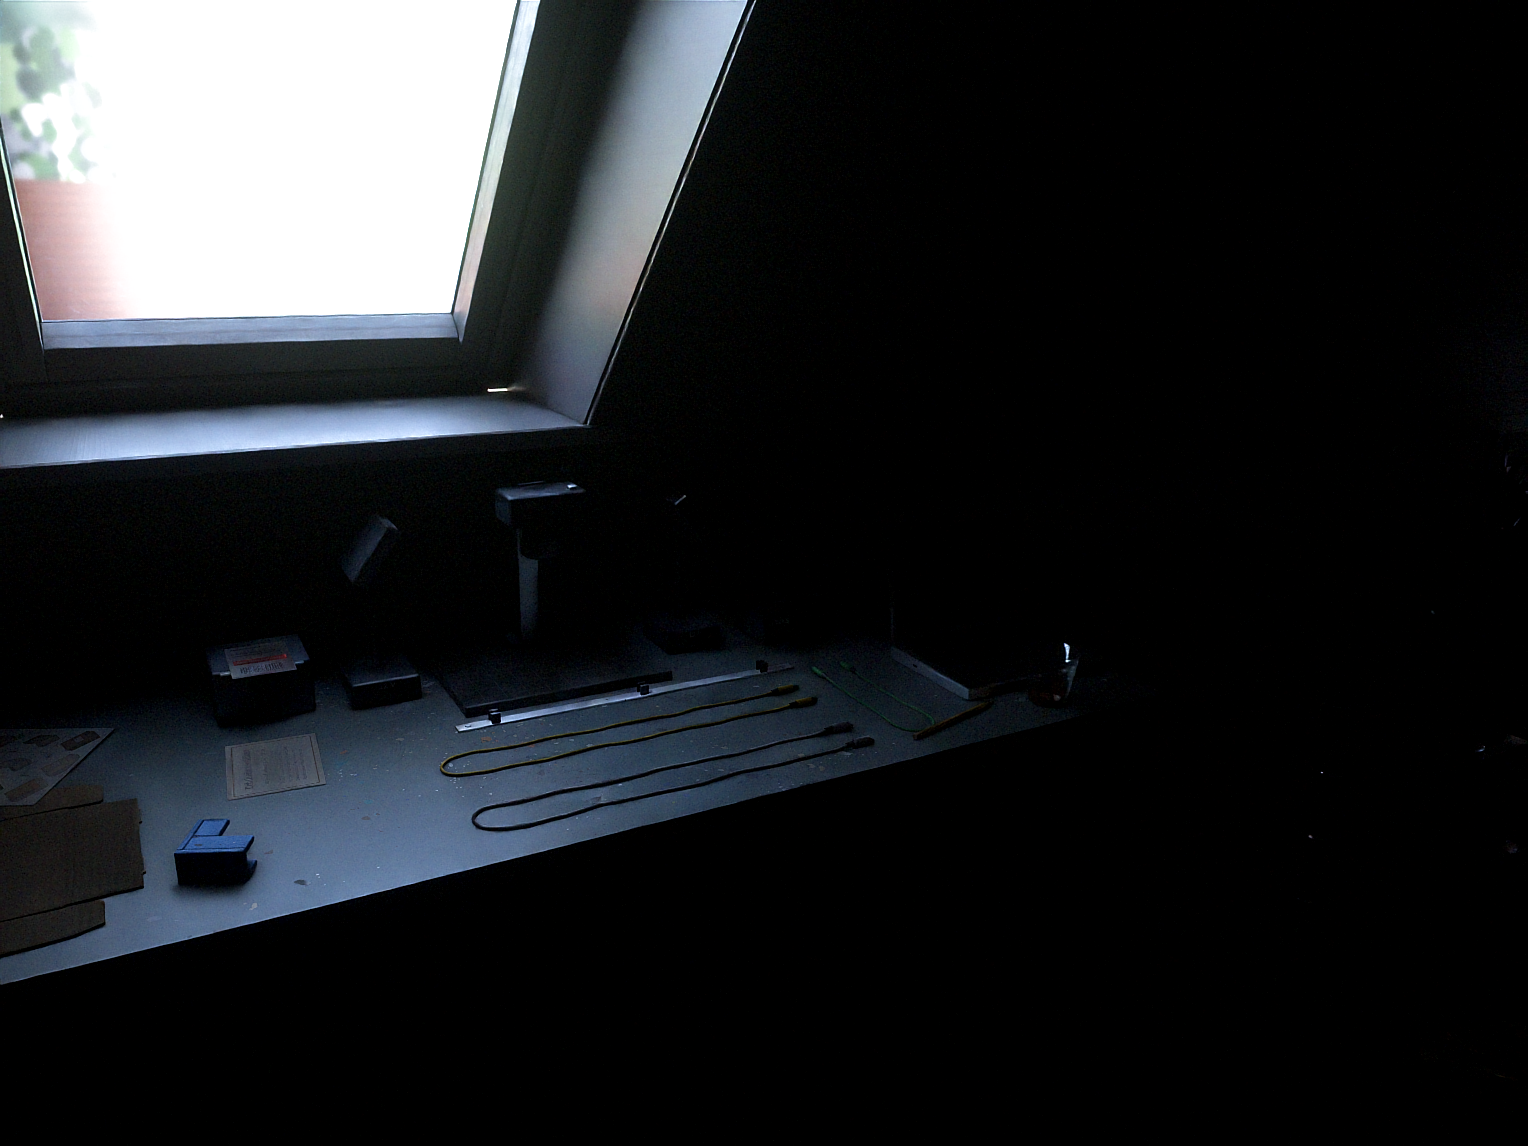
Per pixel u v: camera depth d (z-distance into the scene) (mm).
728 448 1827
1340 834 2012
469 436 1524
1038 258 1653
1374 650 1961
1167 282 1844
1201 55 1382
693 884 1771
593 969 1590
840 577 2231
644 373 1547
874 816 2026
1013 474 2316
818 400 1792
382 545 1458
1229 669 1844
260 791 1280
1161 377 2154
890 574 1707
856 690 1607
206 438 1449
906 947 2348
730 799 1294
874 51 1199
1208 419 2420
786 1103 1919
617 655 1670
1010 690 1611
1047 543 2489
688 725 1482
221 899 1077
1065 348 1922
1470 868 2544
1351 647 1969
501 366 1862
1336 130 1625
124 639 1619
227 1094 1337
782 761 1389
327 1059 1391
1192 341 2066
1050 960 2019
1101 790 1684
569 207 1560
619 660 1652
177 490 1437
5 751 1349
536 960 1606
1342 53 1472
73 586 1537
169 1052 1406
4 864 1117
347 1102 1336
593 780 1329
